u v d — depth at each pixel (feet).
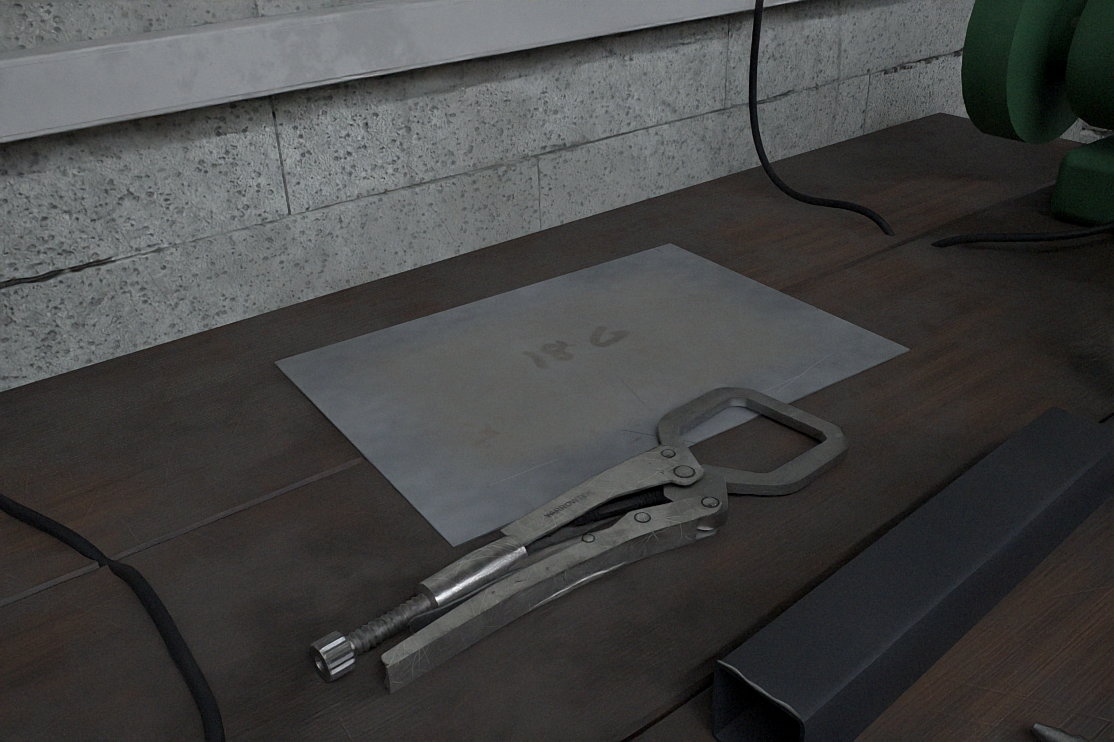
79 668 1.384
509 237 2.821
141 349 2.286
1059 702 1.284
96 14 1.976
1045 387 1.986
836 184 3.112
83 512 1.707
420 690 1.333
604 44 2.778
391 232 2.578
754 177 3.193
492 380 2.056
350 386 2.057
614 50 2.808
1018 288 2.400
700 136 3.144
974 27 2.712
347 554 1.587
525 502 1.687
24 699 1.337
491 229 2.772
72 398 2.054
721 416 1.912
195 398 2.041
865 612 1.251
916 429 1.864
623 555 1.525
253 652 1.403
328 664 1.305
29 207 2.031
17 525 1.679
